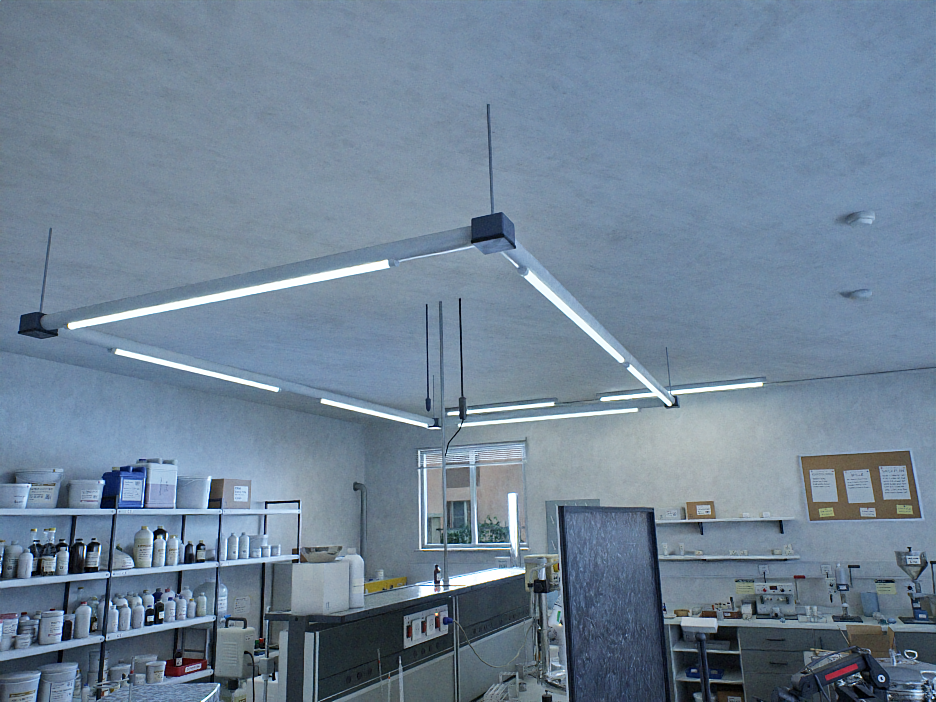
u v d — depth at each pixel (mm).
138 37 1757
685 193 2697
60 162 2341
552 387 6634
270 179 2496
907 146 2393
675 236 3112
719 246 3243
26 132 2160
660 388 4442
